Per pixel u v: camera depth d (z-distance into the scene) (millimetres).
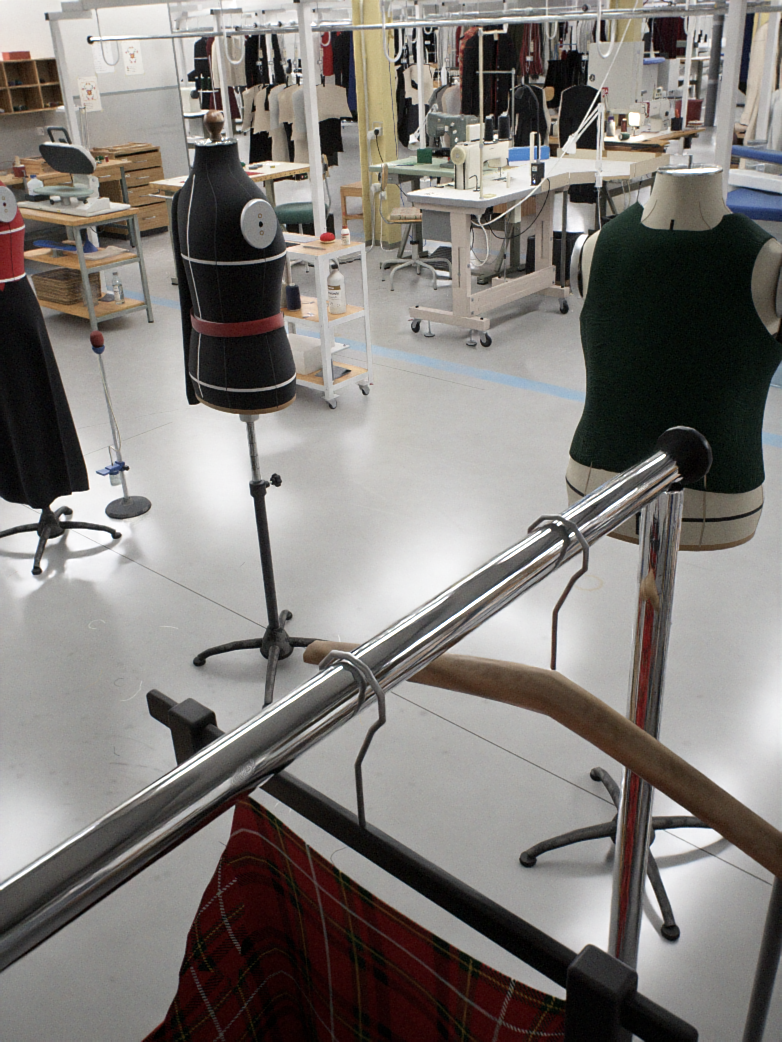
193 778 366
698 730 2736
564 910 2215
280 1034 649
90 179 6522
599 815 2468
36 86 8593
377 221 8576
